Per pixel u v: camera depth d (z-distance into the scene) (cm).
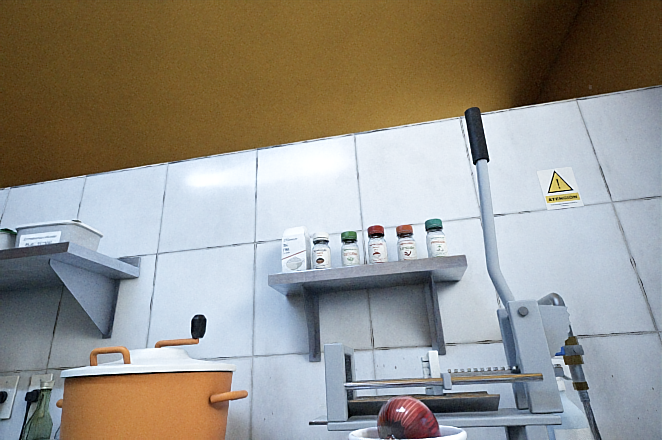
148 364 70.8
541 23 178.0
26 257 100.1
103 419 67.5
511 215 106.8
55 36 172.4
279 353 106.1
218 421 78.1
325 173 123.3
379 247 98.5
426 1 164.7
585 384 72.0
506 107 233.9
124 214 133.4
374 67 198.6
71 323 122.4
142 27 170.2
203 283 118.2
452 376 64.4
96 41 175.9
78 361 117.3
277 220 120.7
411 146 120.6
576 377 72.6
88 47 178.7
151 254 125.7
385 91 215.8
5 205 146.2
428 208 112.3
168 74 196.5
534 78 211.6
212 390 77.2
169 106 219.0
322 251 101.3
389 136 123.4
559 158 109.8
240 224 122.8
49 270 111.7
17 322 126.6
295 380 102.7
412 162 118.6
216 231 123.7
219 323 112.6
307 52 187.4
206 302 115.7
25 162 265.3
